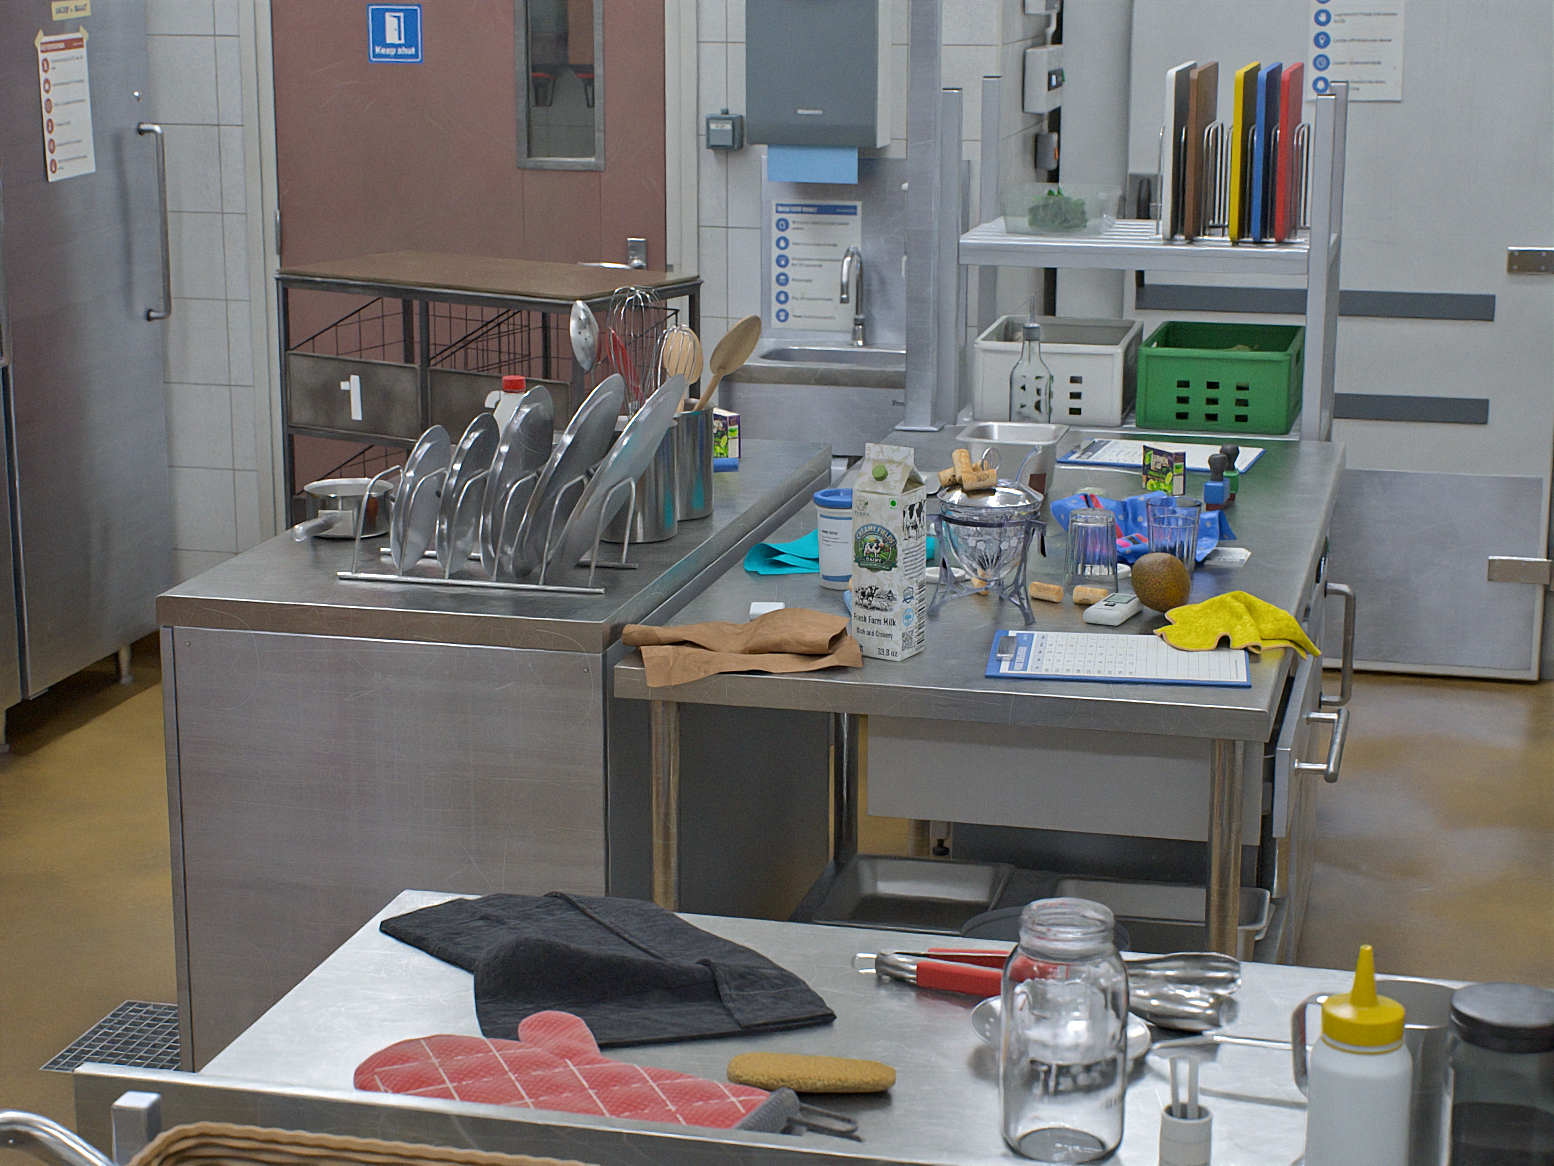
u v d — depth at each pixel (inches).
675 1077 80.93
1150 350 202.59
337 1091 76.41
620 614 140.45
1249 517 171.70
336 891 144.31
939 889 175.22
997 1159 72.29
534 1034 84.05
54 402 236.98
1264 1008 90.82
